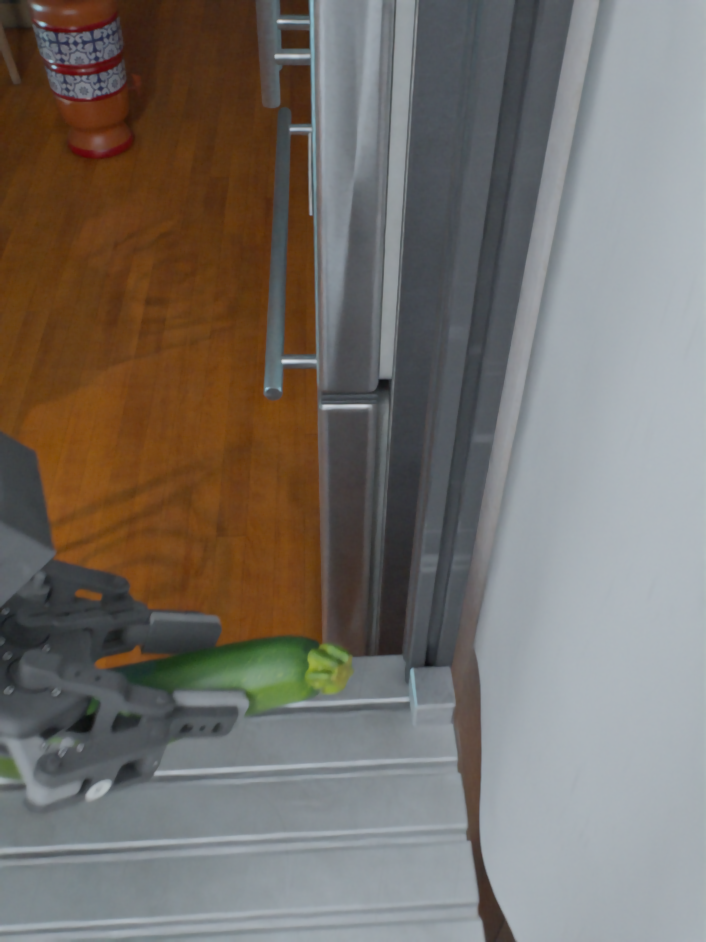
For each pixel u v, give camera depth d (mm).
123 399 2020
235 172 2688
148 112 2934
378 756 590
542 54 308
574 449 340
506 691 485
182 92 3033
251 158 2745
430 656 610
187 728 415
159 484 1851
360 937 517
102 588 449
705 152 216
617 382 282
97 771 365
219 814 563
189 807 566
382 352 937
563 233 383
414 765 593
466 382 427
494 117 324
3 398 2016
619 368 280
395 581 1225
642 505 275
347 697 619
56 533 1761
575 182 363
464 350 403
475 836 1172
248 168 2705
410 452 1038
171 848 558
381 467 1085
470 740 1203
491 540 1019
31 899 528
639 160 271
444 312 399
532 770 423
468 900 531
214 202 2575
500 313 389
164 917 522
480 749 1124
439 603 563
